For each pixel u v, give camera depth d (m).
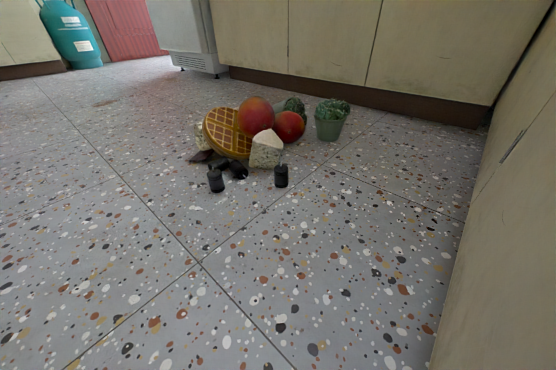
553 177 0.138
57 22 1.703
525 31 0.538
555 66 0.256
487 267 0.163
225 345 0.275
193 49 1.338
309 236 0.407
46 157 0.677
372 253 0.375
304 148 0.677
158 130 0.819
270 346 0.273
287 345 0.274
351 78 0.874
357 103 0.975
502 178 0.236
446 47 0.646
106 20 2.028
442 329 0.186
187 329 0.291
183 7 1.214
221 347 0.274
